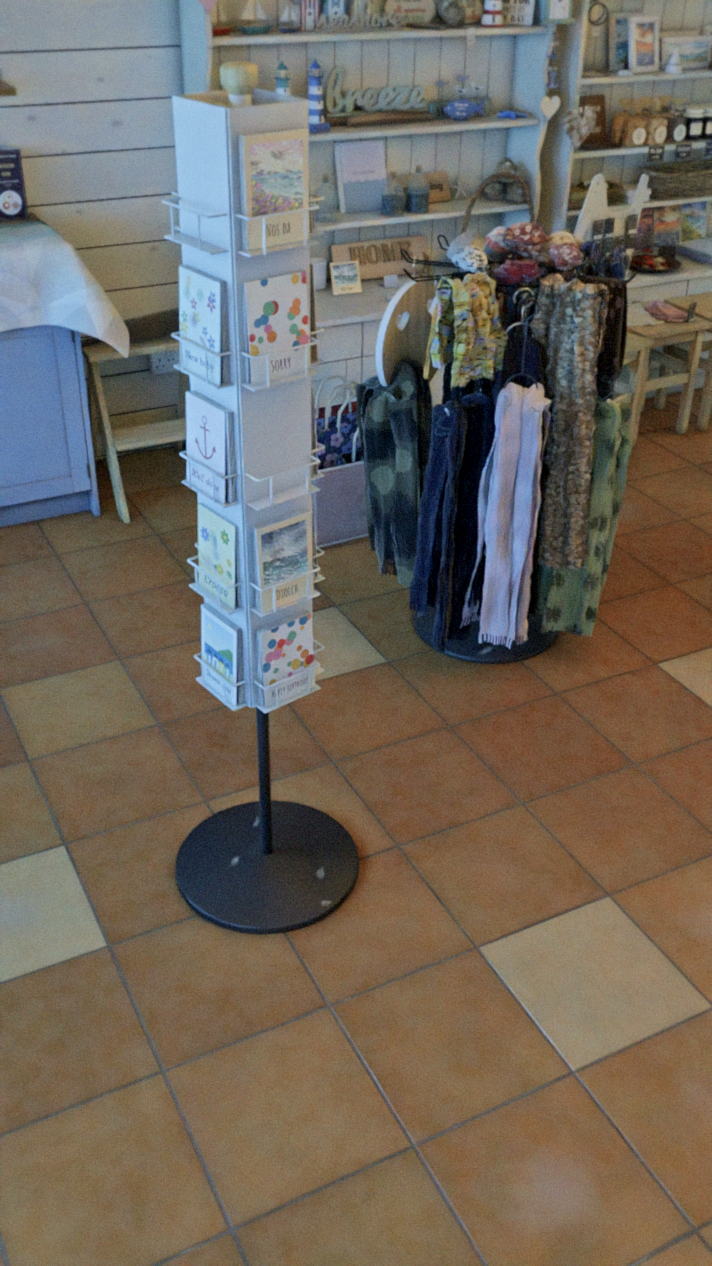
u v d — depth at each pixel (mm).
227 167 1709
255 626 2136
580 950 2385
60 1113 2052
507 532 2943
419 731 2996
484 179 4525
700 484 4274
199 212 1804
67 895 2492
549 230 4617
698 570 3731
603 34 4459
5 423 3686
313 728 2999
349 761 2889
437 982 2309
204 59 3655
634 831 2690
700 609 3528
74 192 3877
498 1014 2246
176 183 4015
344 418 3904
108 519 3965
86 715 3031
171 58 3814
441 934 2416
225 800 2758
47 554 3752
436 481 2981
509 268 2748
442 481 2971
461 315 2688
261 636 2134
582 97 4534
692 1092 2107
